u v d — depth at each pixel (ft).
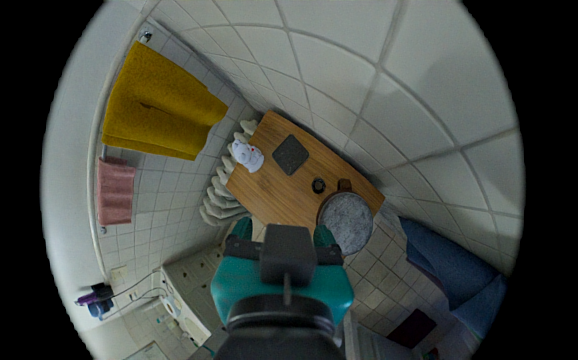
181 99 1.063
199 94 1.209
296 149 1.437
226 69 1.199
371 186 1.287
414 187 0.687
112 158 0.733
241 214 3.370
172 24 0.516
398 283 3.172
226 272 0.263
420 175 0.536
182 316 2.218
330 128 1.079
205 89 1.271
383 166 0.883
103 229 0.735
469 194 0.240
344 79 0.459
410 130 0.388
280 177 1.552
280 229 0.319
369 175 1.343
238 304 0.210
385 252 3.387
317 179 1.426
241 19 0.387
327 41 0.328
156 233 1.946
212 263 3.711
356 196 0.830
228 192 2.379
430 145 0.337
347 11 0.185
